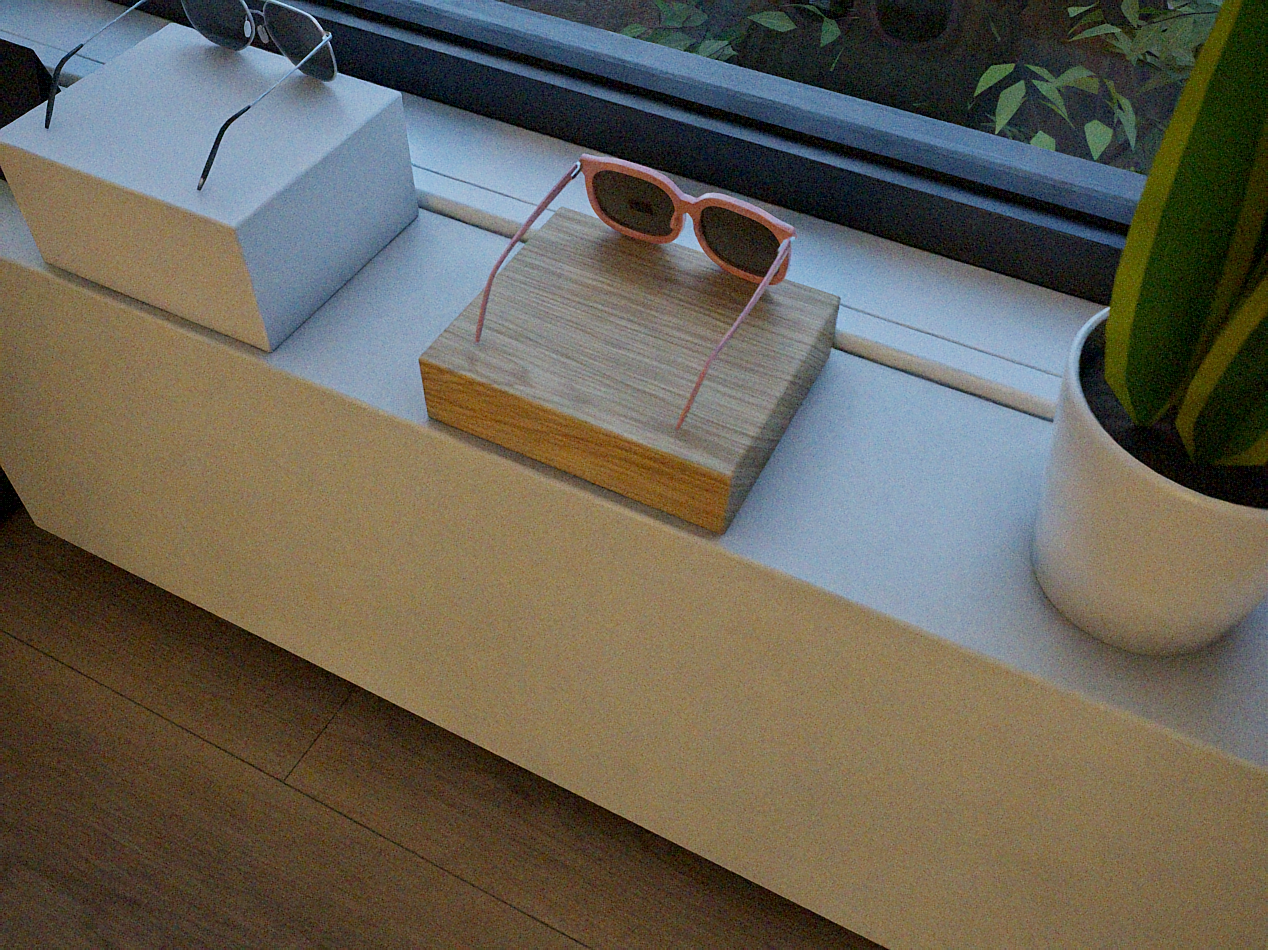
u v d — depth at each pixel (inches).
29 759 41.67
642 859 39.45
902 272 31.39
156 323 30.44
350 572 35.07
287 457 32.03
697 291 28.27
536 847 39.69
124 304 30.74
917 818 29.20
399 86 37.17
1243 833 23.60
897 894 32.46
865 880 32.80
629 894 38.64
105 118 29.52
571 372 26.33
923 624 24.23
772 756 30.54
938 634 24.07
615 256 29.15
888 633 24.67
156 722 42.71
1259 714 22.90
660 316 27.65
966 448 27.58
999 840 28.10
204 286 28.80
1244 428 19.81
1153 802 24.30
